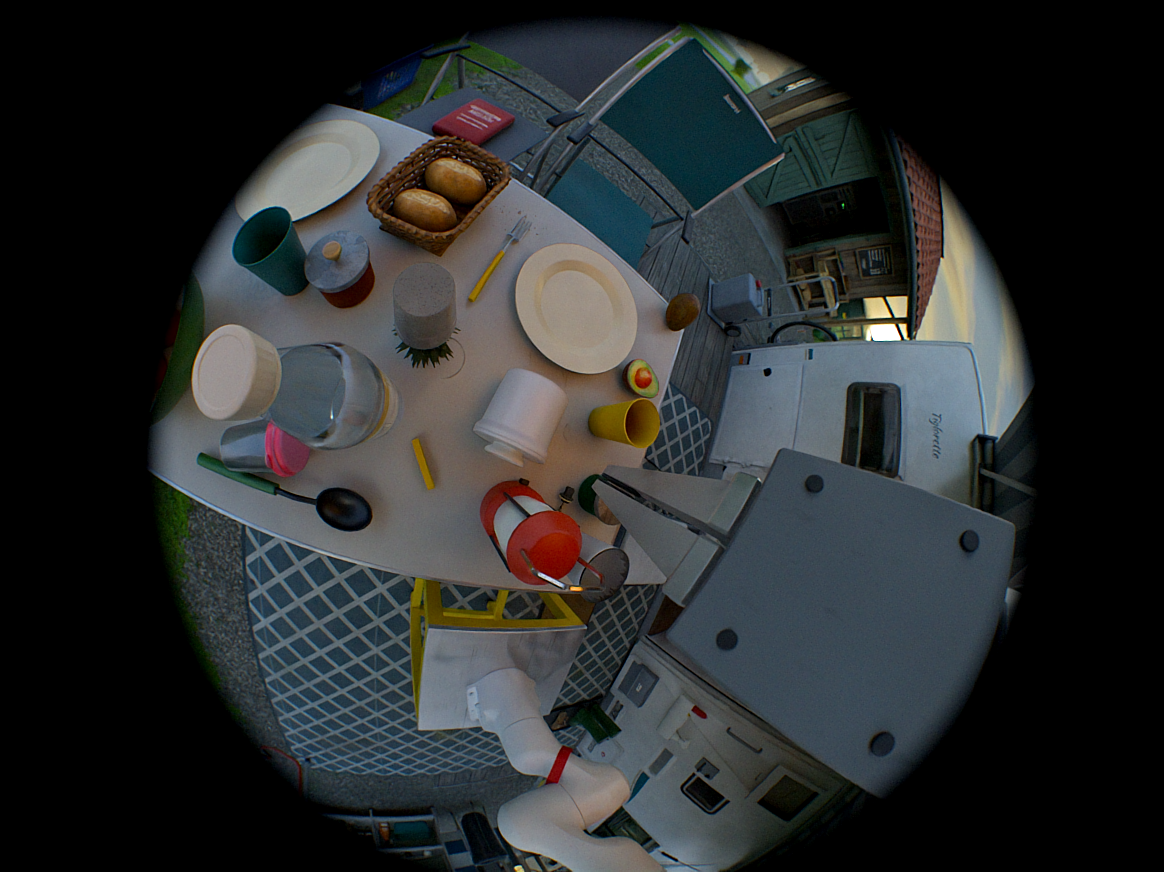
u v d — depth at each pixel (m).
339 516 0.248
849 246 2.183
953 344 0.588
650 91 0.279
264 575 0.485
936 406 0.714
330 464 0.240
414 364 0.269
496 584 0.402
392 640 0.835
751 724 0.949
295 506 0.211
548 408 0.313
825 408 1.339
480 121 0.342
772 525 0.068
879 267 2.093
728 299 1.635
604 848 0.120
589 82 0.266
